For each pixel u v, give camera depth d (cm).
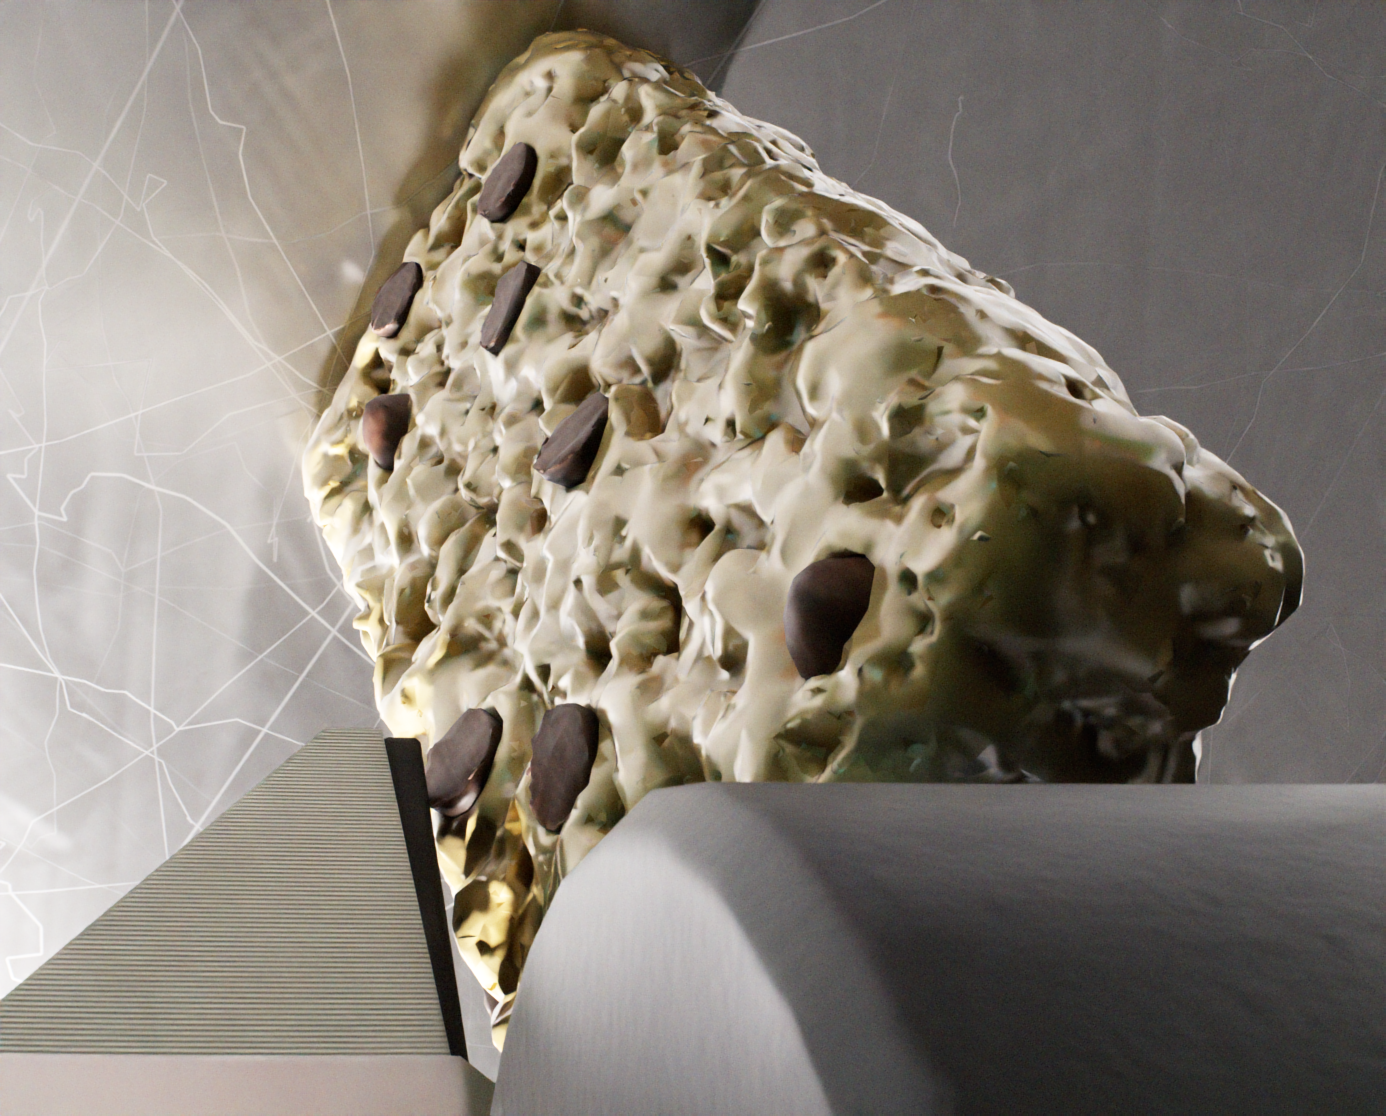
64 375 15.1
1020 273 16.9
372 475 14.2
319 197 15.1
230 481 15.8
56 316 14.9
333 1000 8.4
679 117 12.1
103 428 15.4
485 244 14.0
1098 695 8.0
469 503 12.6
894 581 8.1
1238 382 17.9
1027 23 16.1
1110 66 16.4
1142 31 16.4
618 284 11.6
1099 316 17.3
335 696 16.8
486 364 12.9
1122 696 8.0
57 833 16.6
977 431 8.1
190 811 16.8
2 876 16.6
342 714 16.9
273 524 16.0
